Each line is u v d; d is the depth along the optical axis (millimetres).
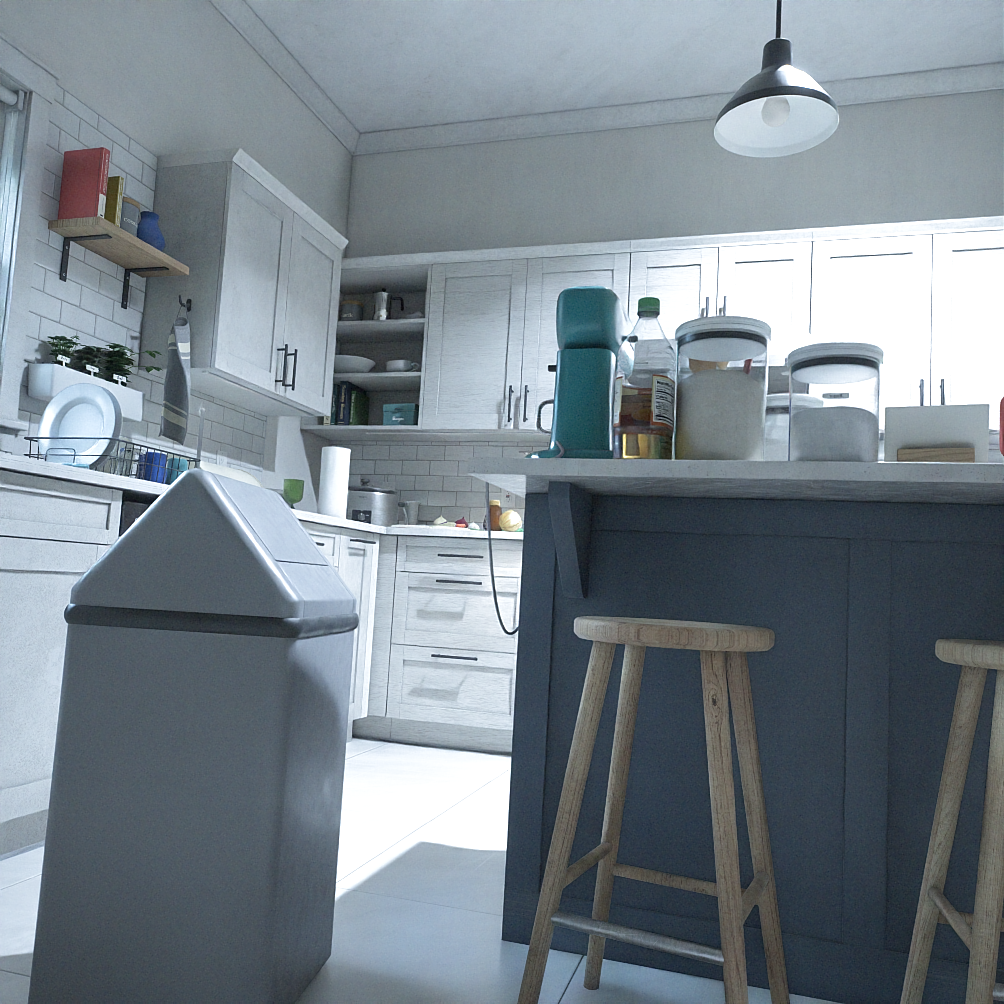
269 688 1303
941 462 1390
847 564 1617
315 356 3785
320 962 1517
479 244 4485
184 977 1276
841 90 3988
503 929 1726
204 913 1281
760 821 1398
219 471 3251
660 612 1707
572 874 1345
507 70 4039
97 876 1306
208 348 3109
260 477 3967
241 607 1320
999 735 1177
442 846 2316
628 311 3897
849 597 1605
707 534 1696
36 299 2744
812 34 3666
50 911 1310
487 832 2469
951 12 3488
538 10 3610
